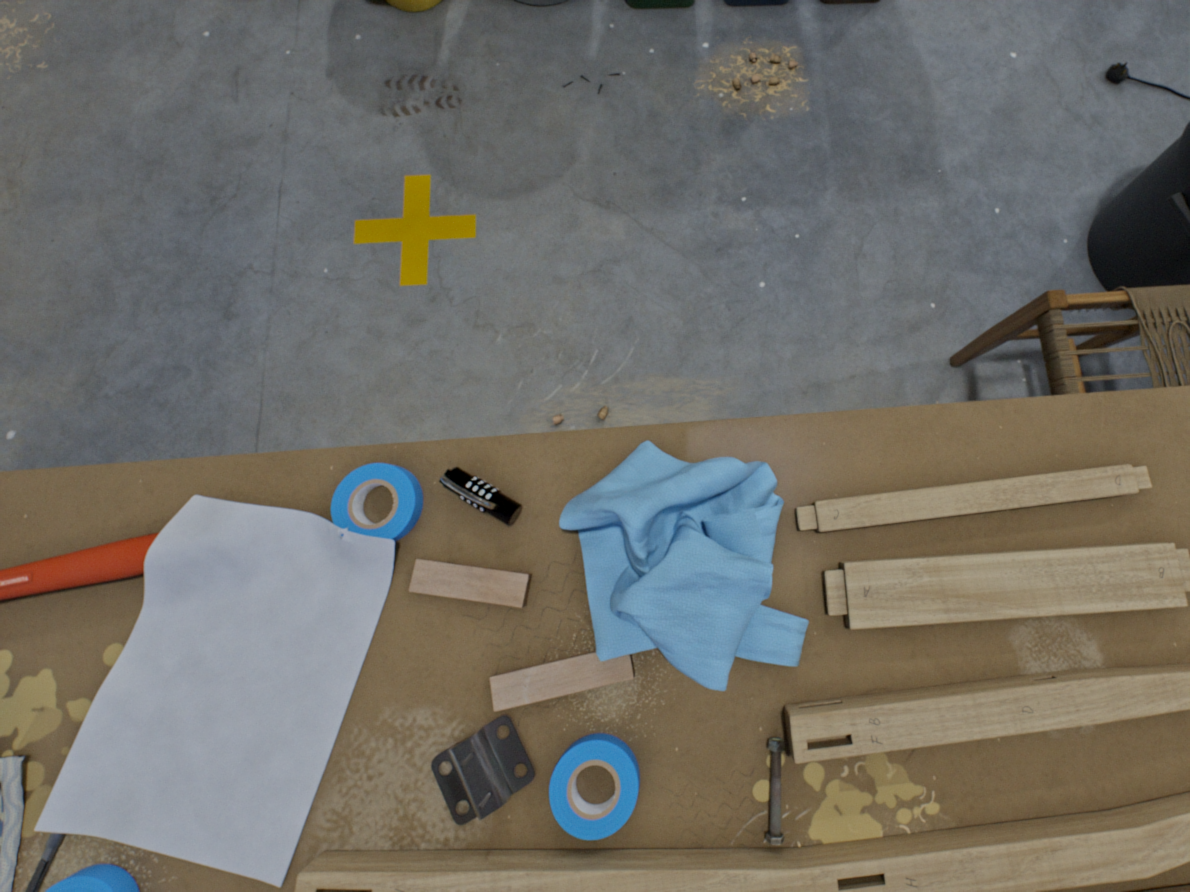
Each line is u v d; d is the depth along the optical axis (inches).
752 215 61.90
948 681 23.13
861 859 20.46
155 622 22.20
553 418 55.37
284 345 56.46
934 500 23.99
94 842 20.61
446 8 65.79
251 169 60.35
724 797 21.86
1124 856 20.72
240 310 57.01
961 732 21.37
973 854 20.51
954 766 22.46
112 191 59.10
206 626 22.26
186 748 21.34
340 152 61.25
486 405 56.10
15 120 60.31
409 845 21.04
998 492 24.18
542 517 23.78
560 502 23.95
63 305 56.30
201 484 23.44
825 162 63.73
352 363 56.38
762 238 61.36
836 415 25.31
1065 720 21.62
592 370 57.35
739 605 20.81
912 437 25.25
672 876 19.93
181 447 53.90
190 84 62.17
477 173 61.46
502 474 24.09
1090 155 65.53
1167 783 22.69
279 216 59.36
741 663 22.92
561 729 22.10
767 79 65.70
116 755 21.07
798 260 61.00
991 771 22.48
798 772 22.16
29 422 53.76
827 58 66.73
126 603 22.35
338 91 62.83
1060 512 24.83
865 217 62.48
